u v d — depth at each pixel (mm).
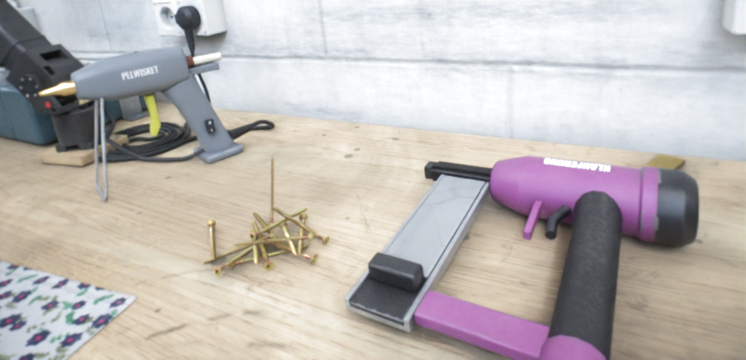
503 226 403
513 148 564
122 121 812
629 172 363
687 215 326
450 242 347
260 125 709
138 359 290
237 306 331
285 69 772
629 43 520
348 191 491
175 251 405
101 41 1000
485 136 609
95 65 496
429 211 390
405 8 637
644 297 307
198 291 350
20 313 338
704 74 494
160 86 539
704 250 348
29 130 701
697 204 328
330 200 475
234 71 830
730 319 283
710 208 402
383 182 505
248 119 765
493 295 321
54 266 396
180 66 553
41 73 598
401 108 687
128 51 964
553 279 332
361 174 528
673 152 530
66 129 621
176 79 552
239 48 808
